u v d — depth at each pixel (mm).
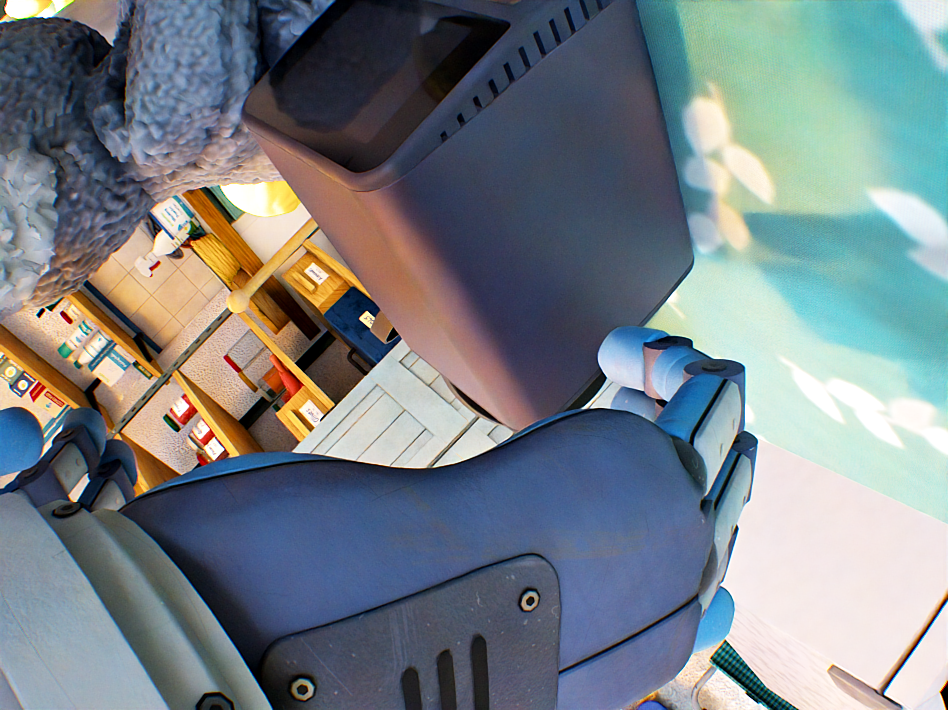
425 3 148
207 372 2855
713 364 151
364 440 1784
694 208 209
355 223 155
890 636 670
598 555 100
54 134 205
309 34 164
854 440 236
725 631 164
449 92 131
